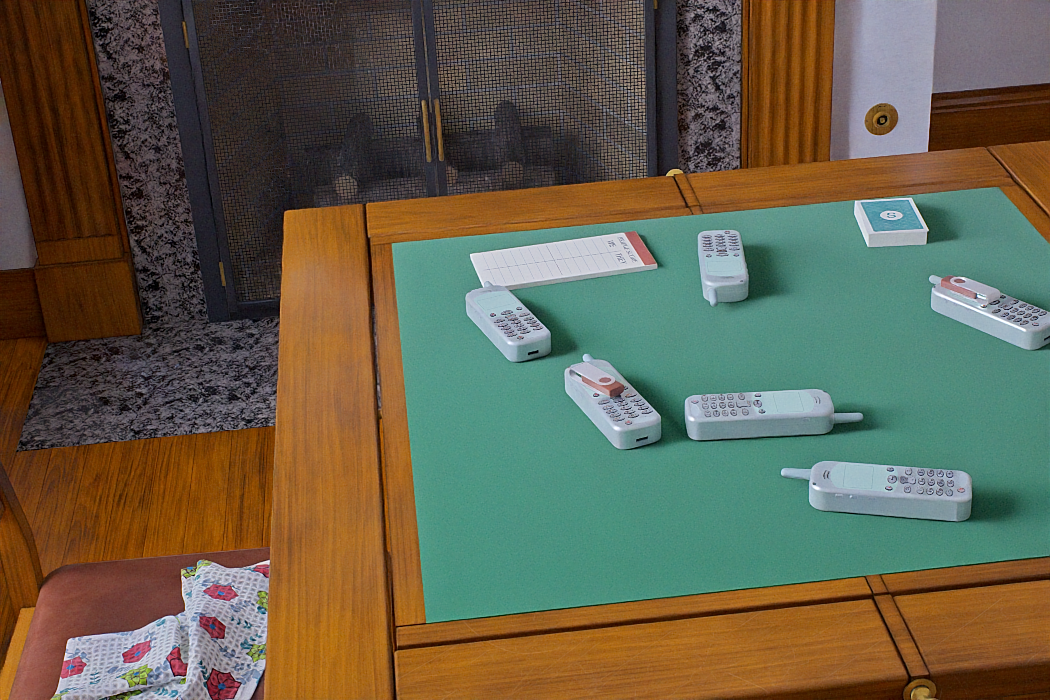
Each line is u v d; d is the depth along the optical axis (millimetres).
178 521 2856
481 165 3739
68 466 3027
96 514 2888
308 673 1296
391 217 2028
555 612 1346
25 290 3415
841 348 1694
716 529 1434
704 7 3292
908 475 1448
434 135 3315
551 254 1903
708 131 3414
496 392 1653
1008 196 1989
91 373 3312
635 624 1330
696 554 1404
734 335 1729
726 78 3365
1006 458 1506
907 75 3419
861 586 1355
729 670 1274
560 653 1302
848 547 1402
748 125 3412
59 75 3192
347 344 1755
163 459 3031
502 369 1692
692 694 1253
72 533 2841
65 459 3048
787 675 1266
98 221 3332
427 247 1950
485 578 1391
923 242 1888
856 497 1432
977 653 1277
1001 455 1510
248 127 3615
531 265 1881
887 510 1433
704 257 1836
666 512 1460
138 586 1917
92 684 1759
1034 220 1928
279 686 1285
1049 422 1554
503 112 3725
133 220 3372
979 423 1559
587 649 1304
